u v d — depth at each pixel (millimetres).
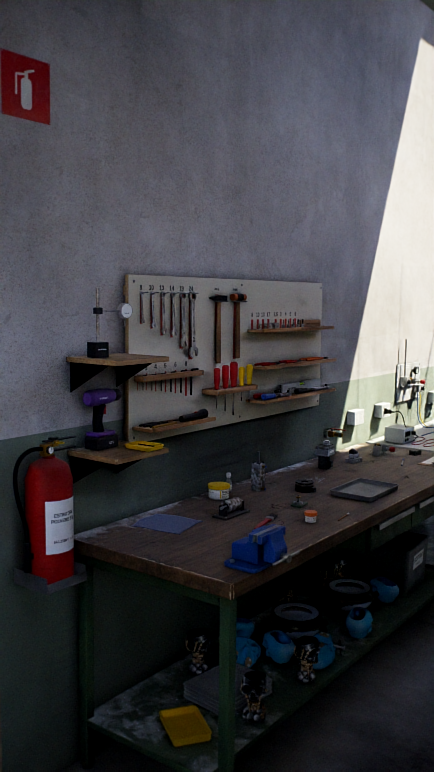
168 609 3315
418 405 5393
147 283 3000
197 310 3265
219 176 3363
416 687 3533
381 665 3741
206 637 3206
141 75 2926
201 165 3257
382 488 3560
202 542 2757
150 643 3236
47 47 2560
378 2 4432
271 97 3636
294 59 3770
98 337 2708
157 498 3198
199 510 3169
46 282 2635
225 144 3379
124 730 2799
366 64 4374
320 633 3350
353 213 4390
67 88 2642
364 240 4527
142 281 2976
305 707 3348
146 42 2934
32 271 2583
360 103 4353
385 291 4813
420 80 4986
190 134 3184
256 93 3536
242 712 2930
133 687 3107
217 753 2665
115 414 2958
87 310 2798
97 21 2727
